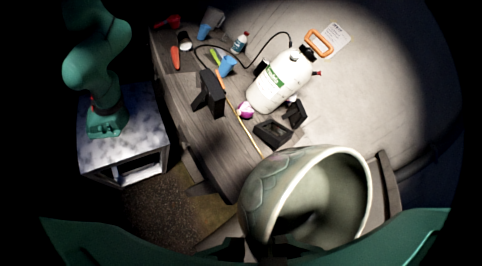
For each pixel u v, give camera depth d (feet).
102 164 0.989
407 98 1.042
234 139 1.569
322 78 2.142
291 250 0.189
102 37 0.458
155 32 1.715
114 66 3.460
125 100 1.502
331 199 0.411
